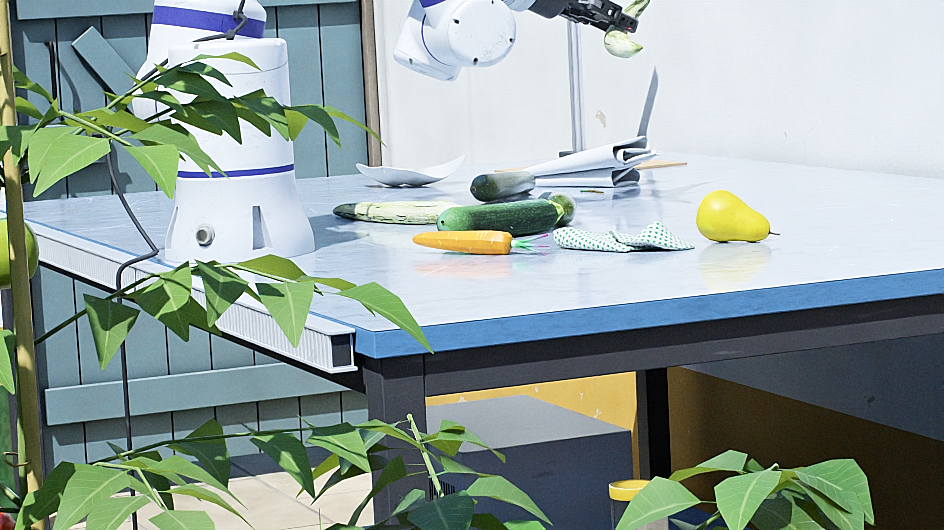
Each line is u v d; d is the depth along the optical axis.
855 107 4.058
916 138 3.892
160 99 1.623
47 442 5.947
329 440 1.652
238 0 3.305
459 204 3.752
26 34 5.833
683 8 4.604
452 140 5.775
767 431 4.450
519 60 5.356
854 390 4.147
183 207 3.153
